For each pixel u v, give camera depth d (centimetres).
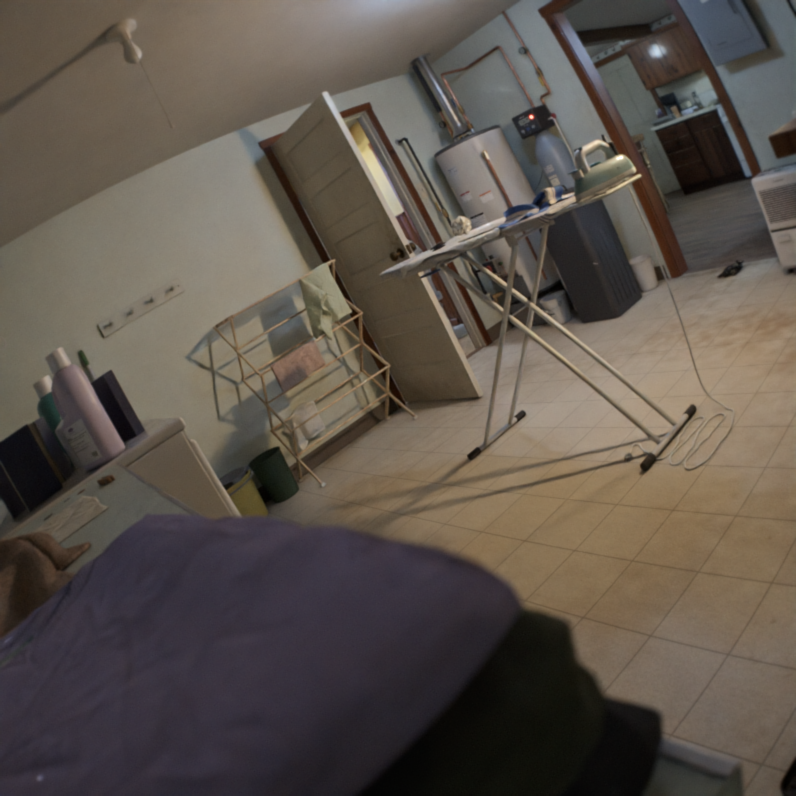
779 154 35.3
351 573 11.8
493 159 402.5
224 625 13.0
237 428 370.8
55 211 307.0
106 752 10.0
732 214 466.3
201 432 359.7
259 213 379.1
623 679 123.3
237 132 371.1
